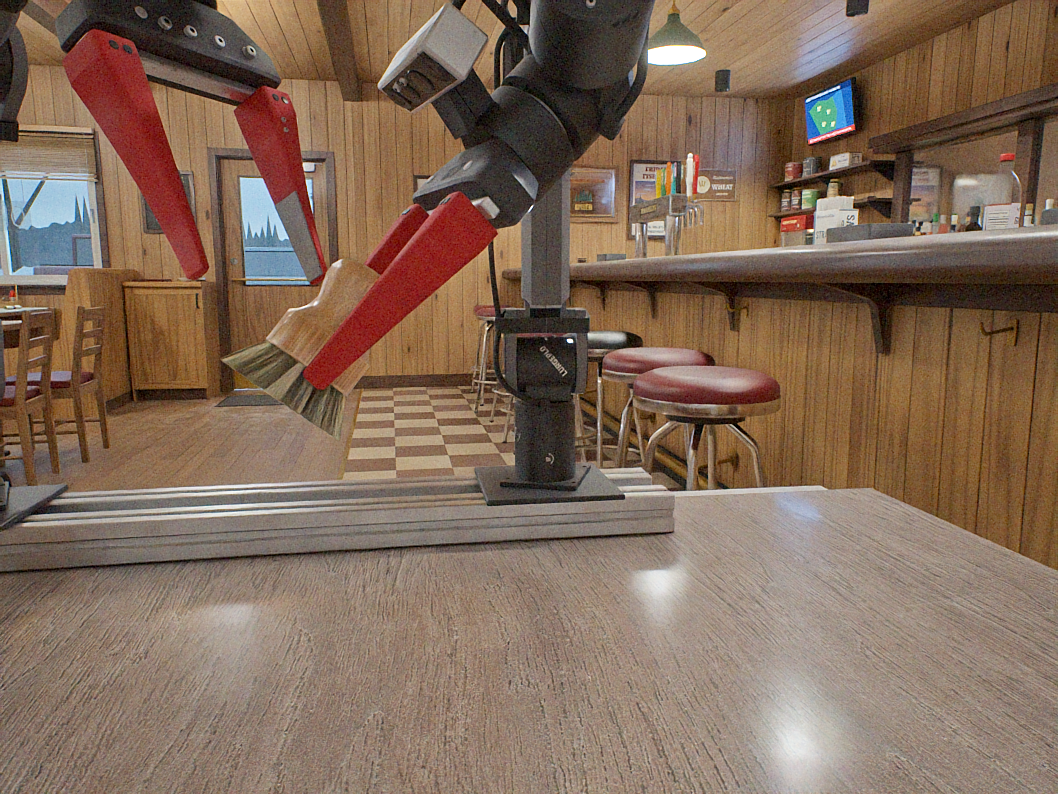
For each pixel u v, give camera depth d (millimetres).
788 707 479
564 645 557
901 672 522
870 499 923
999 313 1851
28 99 6457
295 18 5204
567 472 807
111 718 471
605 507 785
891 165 6139
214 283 6893
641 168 7409
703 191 7550
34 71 6437
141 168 369
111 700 490
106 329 5980
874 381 2324
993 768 424
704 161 7523
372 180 7007
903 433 2201
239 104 464
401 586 663
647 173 7426
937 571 700
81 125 6547
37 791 407
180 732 455
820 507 890
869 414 2352
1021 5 4944
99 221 6653
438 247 377
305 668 526
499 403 6386
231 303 7009
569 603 628
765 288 2937
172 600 639
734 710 475
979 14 5216
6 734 457
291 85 6785
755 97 7476
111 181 6642
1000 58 5107
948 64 5560
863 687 503
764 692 496
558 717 467
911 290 2127
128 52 369
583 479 831
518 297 7386
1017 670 527
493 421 5551
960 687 505
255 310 7053
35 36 5687
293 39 5656
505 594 646
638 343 3251
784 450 2861
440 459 4421
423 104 425
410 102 432
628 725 459
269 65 453
